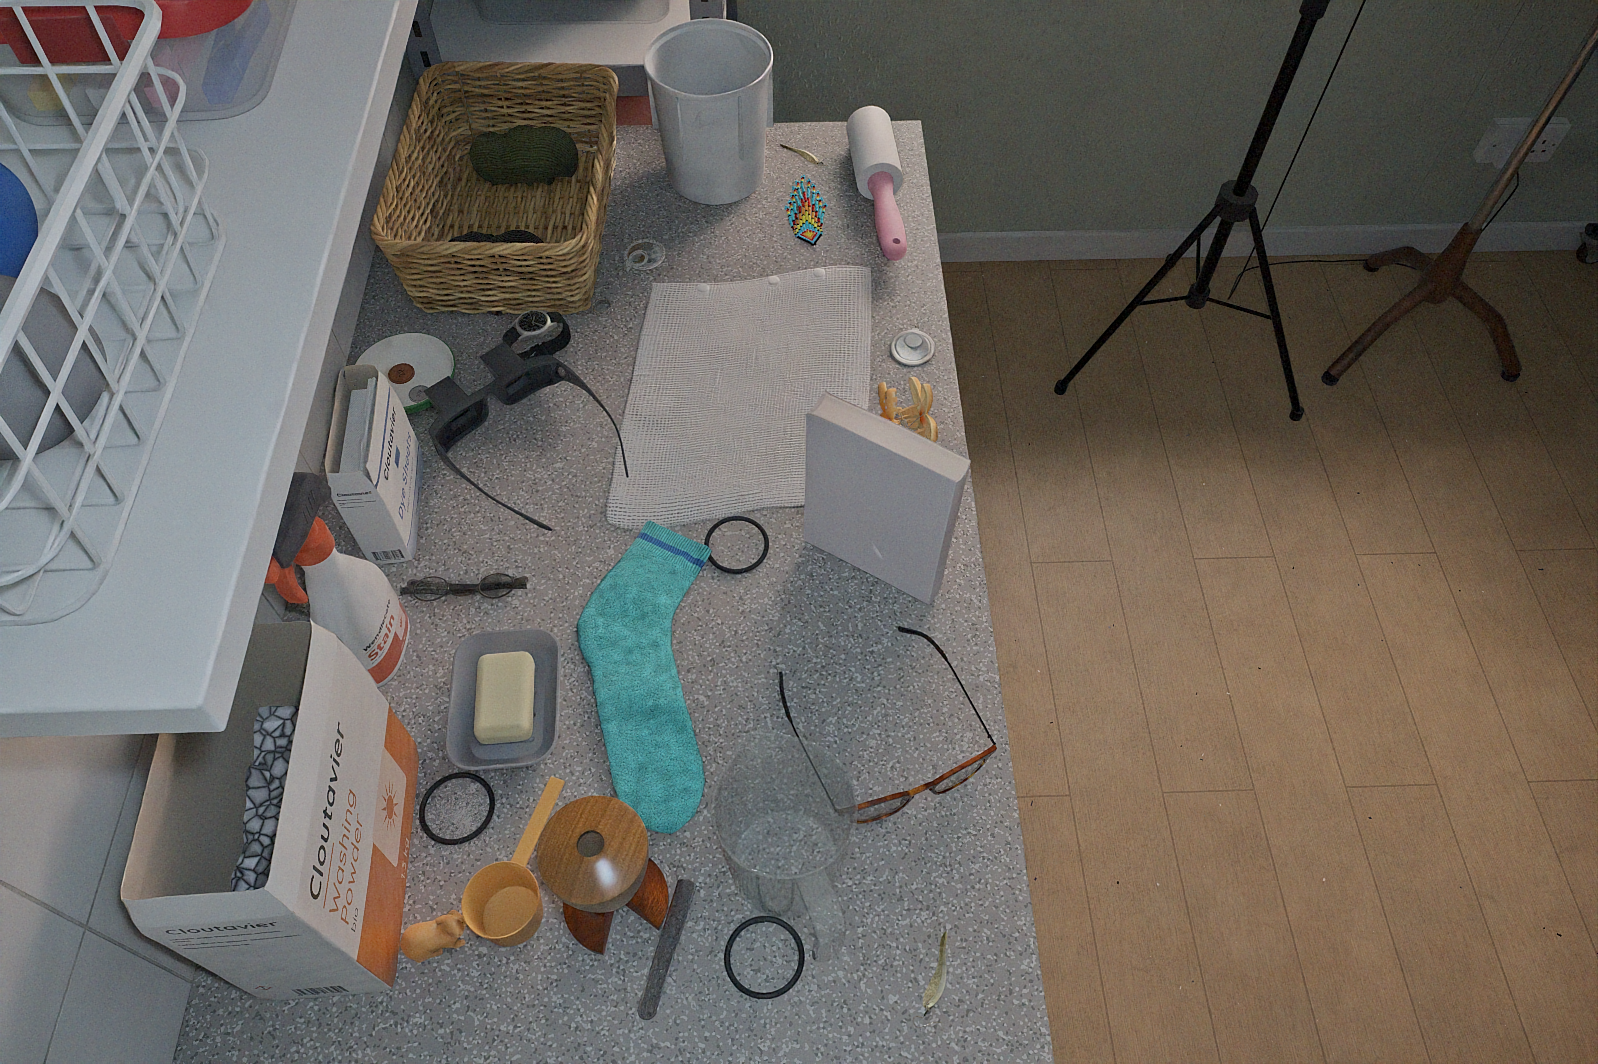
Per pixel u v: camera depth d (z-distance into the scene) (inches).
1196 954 67.52
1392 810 72.45
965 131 89.01
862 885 34.29
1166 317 96.04
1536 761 74.32
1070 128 89.09
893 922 33.69
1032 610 80.36
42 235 14.35
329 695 29.06
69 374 16.17
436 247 43.30
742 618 39.32
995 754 36.62
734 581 40.13
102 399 17.73
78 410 16.54
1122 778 73.54
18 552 16.41
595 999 32.47
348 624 34.88
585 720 37.19
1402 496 85.96
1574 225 98.32
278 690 32.57
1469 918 68.76
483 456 43.12
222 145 21.40
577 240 43.43
